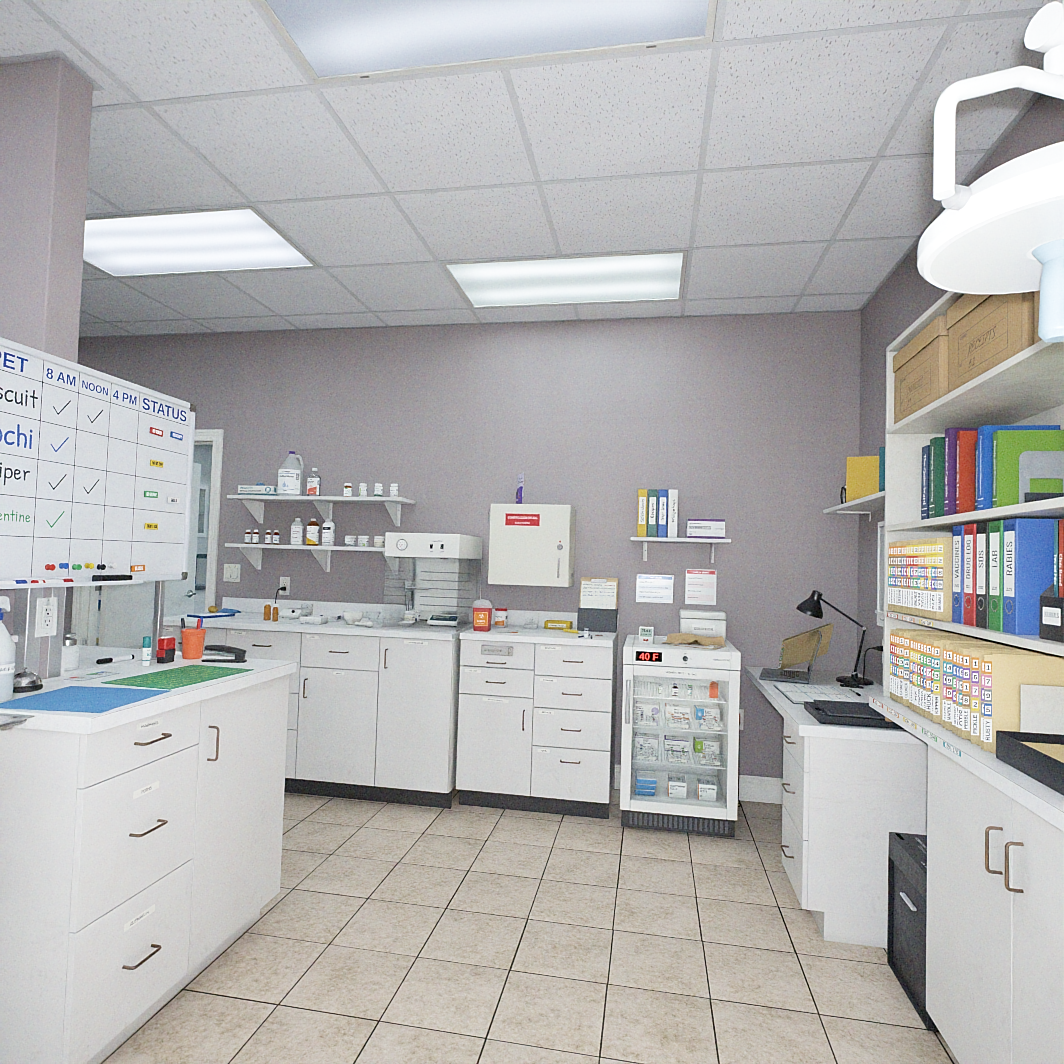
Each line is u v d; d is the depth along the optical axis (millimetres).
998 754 1545
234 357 4408
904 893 2098
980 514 1641
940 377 1921
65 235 2008
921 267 738
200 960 1950
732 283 3422
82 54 1969
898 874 2159
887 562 2294
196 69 2016
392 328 4219
